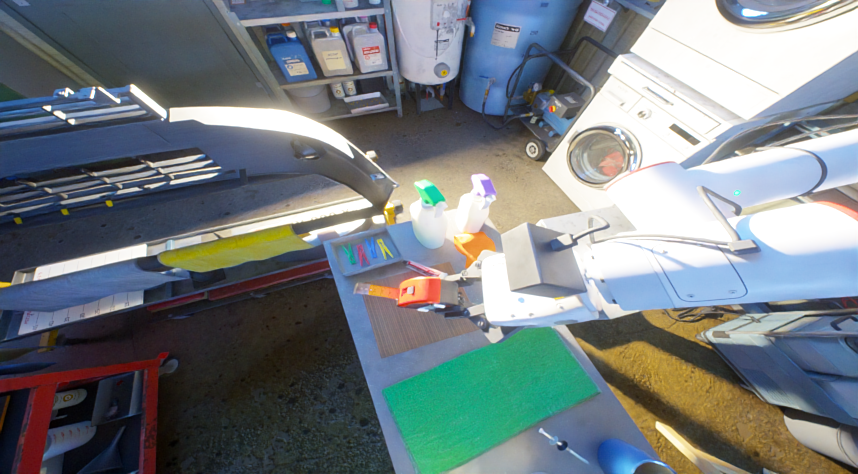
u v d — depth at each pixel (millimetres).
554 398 521
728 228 179
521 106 2209
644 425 1170
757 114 860
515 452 481
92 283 780
